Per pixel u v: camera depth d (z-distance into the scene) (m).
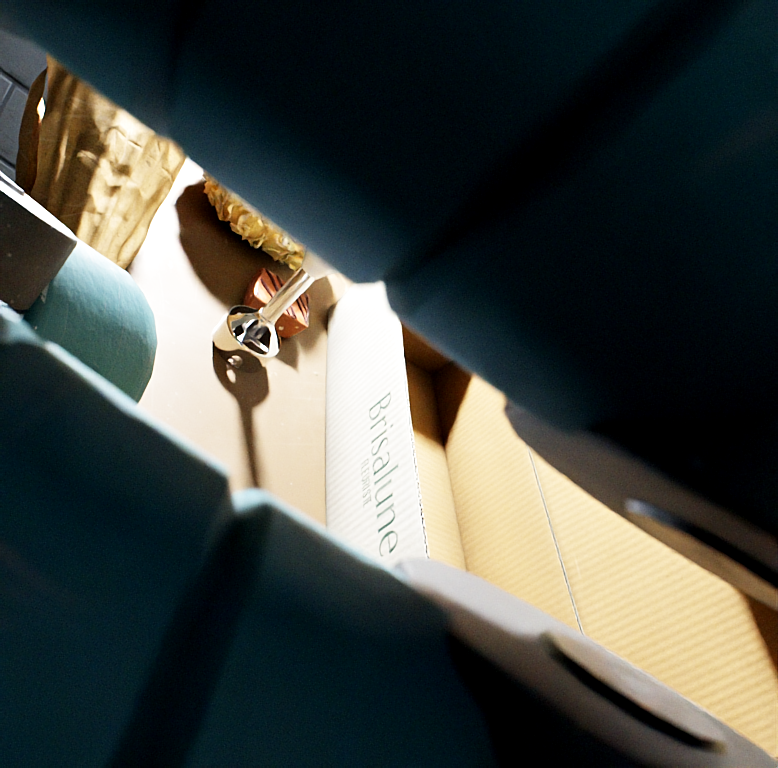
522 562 0.567
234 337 0.504
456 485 0.673
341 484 0.508
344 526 0.478
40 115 0.429
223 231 0.620
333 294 0.732
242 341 0.523
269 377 0.550
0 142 1.180
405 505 0.441
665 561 0.488
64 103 0.363
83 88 0.369
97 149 0.366
